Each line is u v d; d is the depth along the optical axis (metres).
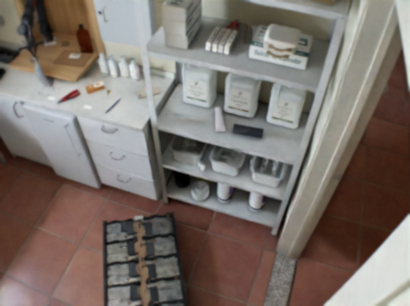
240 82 1.937
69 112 2.094
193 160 2.283
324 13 1.239
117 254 2.295
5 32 2.468
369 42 1.123
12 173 2.874
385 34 1.069
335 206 2.719
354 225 2.610
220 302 2.240
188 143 2.429
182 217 2.646
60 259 2.399
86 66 2.244
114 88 2.210
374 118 3.373
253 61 1.609
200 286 2.308
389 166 2.983
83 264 2.383
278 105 1.960
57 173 2.798
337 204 2.731
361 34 1.113
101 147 2.316
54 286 2.268
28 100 2.147
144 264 2.258
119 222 2.452
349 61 1.212
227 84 1.967
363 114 1.351
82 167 2.567
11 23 2.376
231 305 2.227
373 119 3.360
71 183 2.824
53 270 2.343
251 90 1.941
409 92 3.656
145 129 2.048
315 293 2.276
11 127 2.545
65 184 2.817
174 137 2.325
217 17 1.862
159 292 2.143
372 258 0.417
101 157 2.413
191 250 2.476
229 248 2.490
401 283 0.309
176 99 2.206
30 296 2.211
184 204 2.719
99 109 2.085
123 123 2.012
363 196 2.783
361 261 2.419
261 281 2.334
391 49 1.111
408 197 2.772
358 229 2.587
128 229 2.407
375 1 1.013
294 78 1.535
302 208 1.955
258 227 2.600
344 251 2.473
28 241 2.476
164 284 2.177
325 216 2.662
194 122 2.079
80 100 2.137
